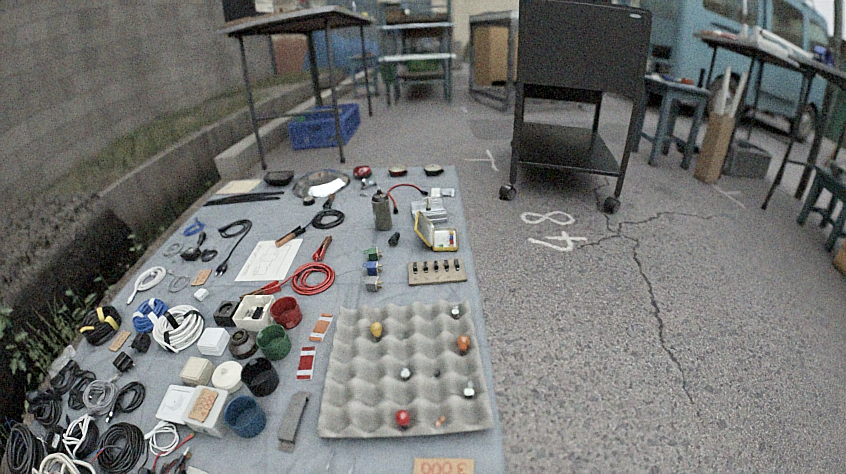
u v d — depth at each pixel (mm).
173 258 941
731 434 414
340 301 777
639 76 846
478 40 3487
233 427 449
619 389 544
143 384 534
